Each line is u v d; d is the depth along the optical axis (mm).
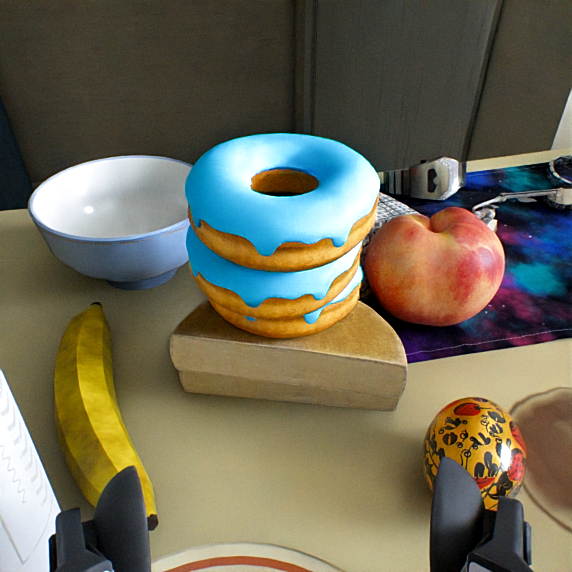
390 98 1162
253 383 358
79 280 470
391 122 1173
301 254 249
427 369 387
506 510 171
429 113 1006
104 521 173
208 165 270
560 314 432
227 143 286
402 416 355
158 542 294
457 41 890
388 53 1145
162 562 268
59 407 328
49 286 464
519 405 363
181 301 447
